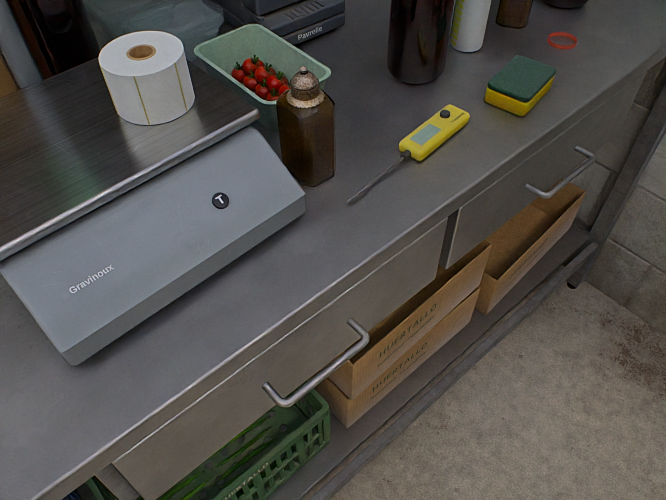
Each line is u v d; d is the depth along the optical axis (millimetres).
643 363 1546
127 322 551
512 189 817
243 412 645
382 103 815
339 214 675
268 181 629
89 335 524
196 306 592
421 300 1224
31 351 559
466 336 1333
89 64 696
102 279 541
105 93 657
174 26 958
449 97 824
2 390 532
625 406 1467
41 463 488
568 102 814
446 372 1533
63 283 528
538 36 930
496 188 772
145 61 588
